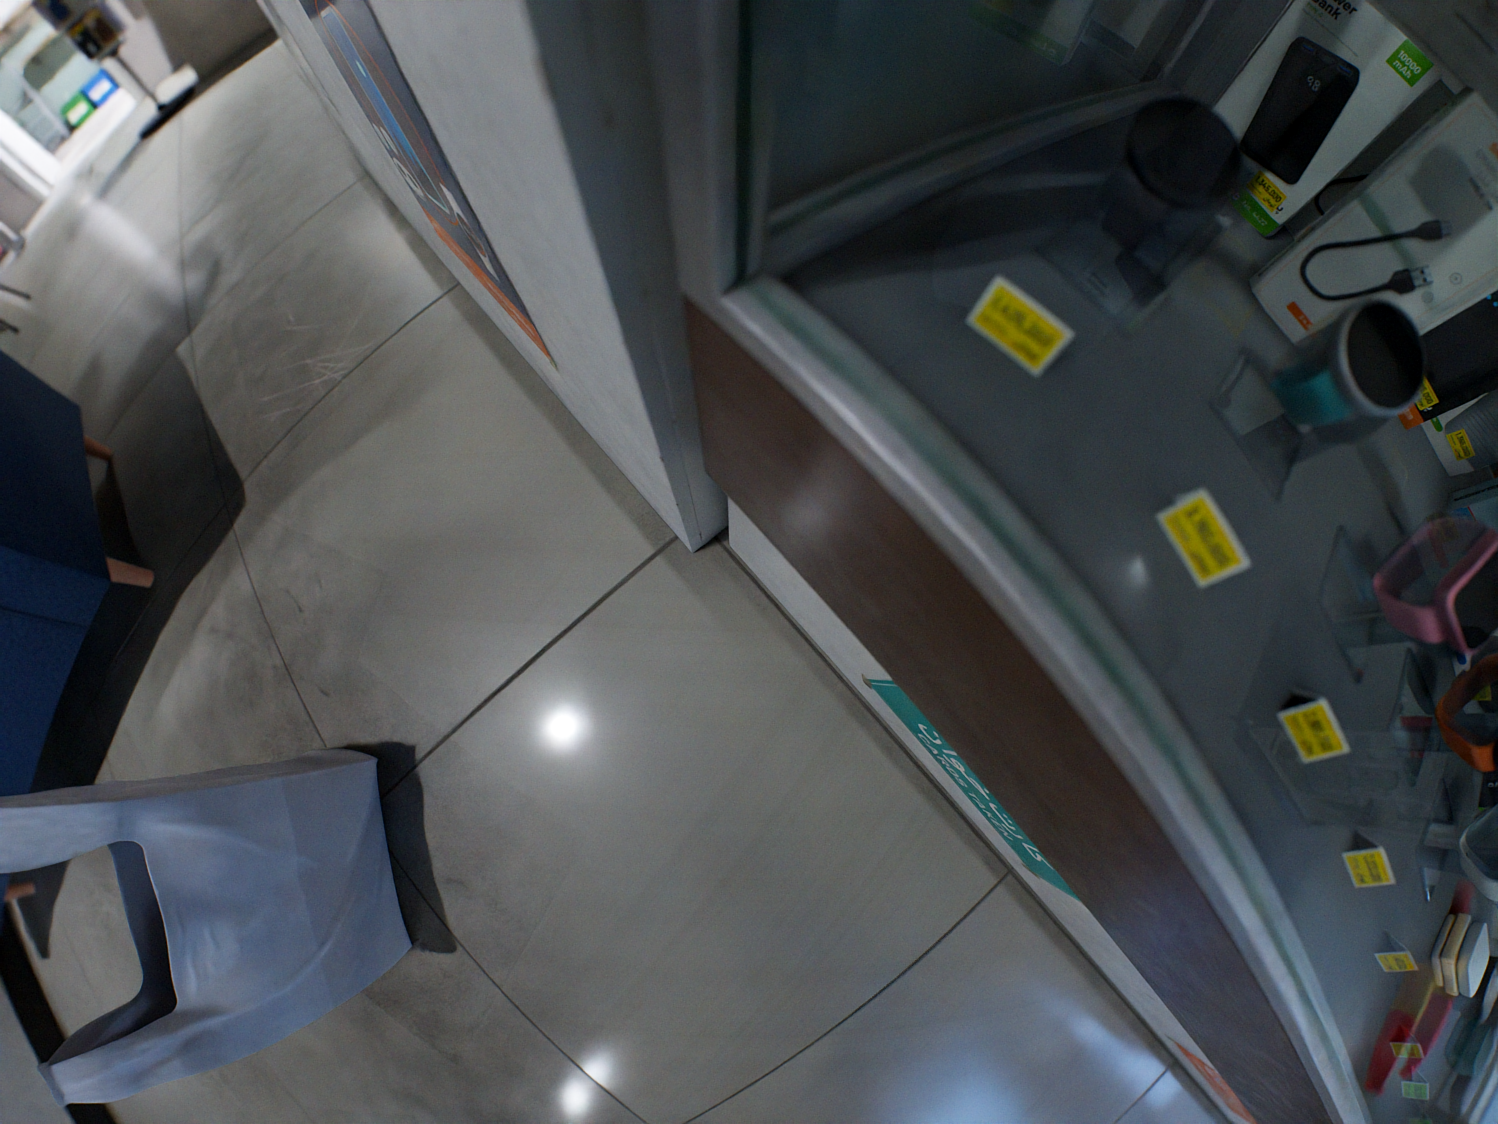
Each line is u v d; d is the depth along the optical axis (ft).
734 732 1.762
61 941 1.211
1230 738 0.429
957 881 1.659
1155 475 0.490
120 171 2.994
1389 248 0.310
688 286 0.508
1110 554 0.468
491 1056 1.450
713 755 1.744
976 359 0.510
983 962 1.585
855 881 1.659
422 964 1.526
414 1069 1.394
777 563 1.436
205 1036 0.602
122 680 1.675
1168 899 0.498
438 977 1.519
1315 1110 0.317
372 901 1.405
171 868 0.738
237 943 0.822
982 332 0.517
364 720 1.721
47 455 1.212
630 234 0.481
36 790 1.438
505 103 0.338
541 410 2.000
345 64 0.647
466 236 1.008
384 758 1.691
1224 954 0.422
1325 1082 0.274
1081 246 0.564
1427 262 0.266
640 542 1.893
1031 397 0.503
